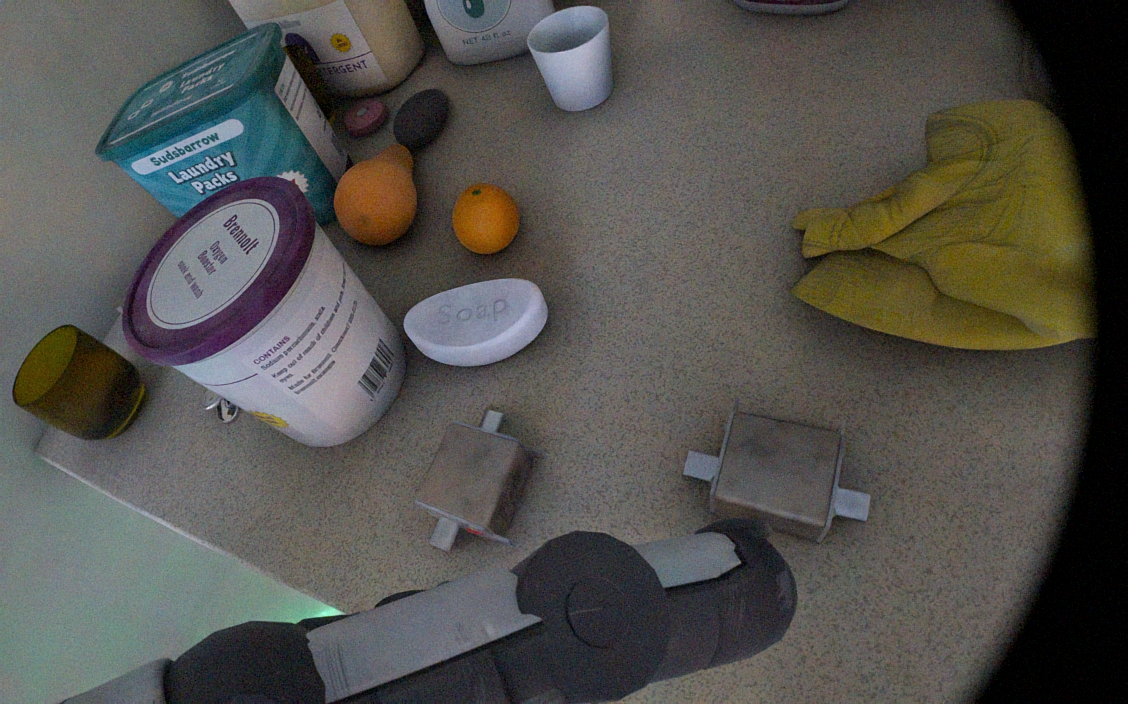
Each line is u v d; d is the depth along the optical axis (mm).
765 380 293
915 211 248
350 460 369
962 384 250
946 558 216
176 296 302
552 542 84
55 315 533
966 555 213
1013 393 236
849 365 279
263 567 350
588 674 74
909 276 264
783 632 87
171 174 472
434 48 635
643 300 349
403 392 383
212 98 418
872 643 212
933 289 260
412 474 346
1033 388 232
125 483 442
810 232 285
